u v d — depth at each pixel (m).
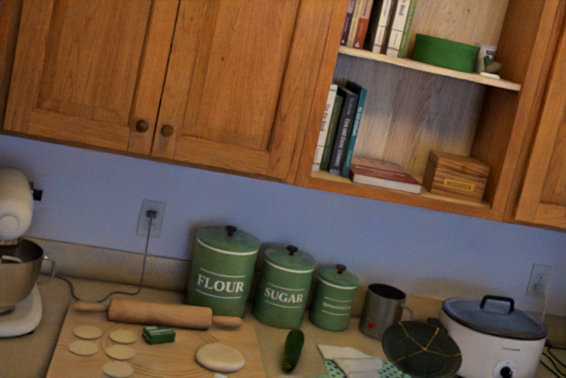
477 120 2.372
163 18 1.844
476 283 2.477
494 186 2.171
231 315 2.138
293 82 1.926
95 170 2.204
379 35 2.046
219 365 1.810
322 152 2.085
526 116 2.074
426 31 2.293
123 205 2.236
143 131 1.854
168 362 1.811
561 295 2.539
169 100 1.881
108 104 1.859
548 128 2.068
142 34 1.851
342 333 2.253
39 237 2.210
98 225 2.233
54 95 1.834
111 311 1.933
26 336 1.824
